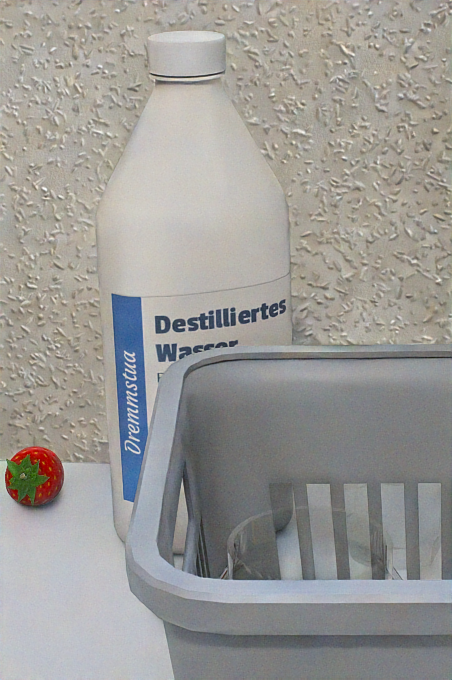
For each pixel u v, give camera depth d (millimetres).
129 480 736
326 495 811
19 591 719
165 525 529
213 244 692
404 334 902
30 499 790
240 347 671
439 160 861
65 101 872
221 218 690
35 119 878
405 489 679
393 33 837
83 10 851
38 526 784
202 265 694
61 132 879
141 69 860
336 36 841
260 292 711
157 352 706
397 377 665
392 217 876
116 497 751
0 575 734
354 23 837
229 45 849
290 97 857
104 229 696
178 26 848
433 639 475
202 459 661
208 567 660
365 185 871
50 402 945
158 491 532
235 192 692
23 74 869
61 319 923
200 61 673
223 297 703
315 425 672
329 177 871
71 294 916
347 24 838
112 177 702
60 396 943
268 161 872
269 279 712
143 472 548
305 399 669
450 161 860
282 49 847
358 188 872
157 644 671
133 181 686
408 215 875
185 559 588
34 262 911
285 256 718
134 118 871
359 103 853
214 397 664
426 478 677
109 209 693
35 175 891
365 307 899
